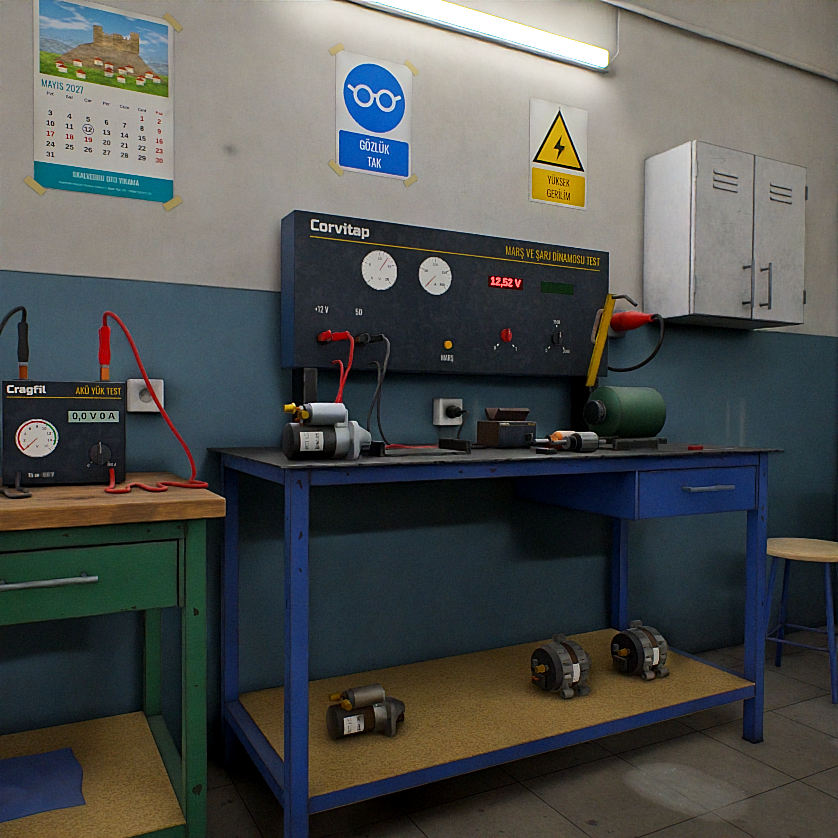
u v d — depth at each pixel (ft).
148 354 6.403
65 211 6.072
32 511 4.118
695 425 9.553
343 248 6.696
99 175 6.178
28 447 5.087
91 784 5.090
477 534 8.031
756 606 7.038
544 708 6.431
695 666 7.498
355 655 7.390
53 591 4.266
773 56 9.893
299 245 6.502
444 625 7.865
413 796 6.081
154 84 6.363
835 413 10.916
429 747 5.681
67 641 6.159
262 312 6.862
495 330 7.486
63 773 5.233
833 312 10.835
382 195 7.402
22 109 5.909
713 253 8.509
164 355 6.465
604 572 8.892
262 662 6.945
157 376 6.442
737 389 9.909
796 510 10.550
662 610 9.360
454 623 7.922
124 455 5.381
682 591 9.518
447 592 7.872
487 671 7.323
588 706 6.479
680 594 9.503
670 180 8.665
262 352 6.872
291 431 5.087
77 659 6.199
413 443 7.636
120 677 6.361
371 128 7.320
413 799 6.035
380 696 5.837
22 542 4.186
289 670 4.890
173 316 6.492
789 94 10.258
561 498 7.136
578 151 8.539
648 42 9.013
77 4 6.067
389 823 5.684
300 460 5.176
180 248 6.505
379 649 7.513
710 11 9.497
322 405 5.164
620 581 8.666
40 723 6.079
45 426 5.133
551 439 6.373
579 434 6.208
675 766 6.616
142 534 4.487
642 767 6.595
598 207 8.708
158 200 6.402
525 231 8.228
